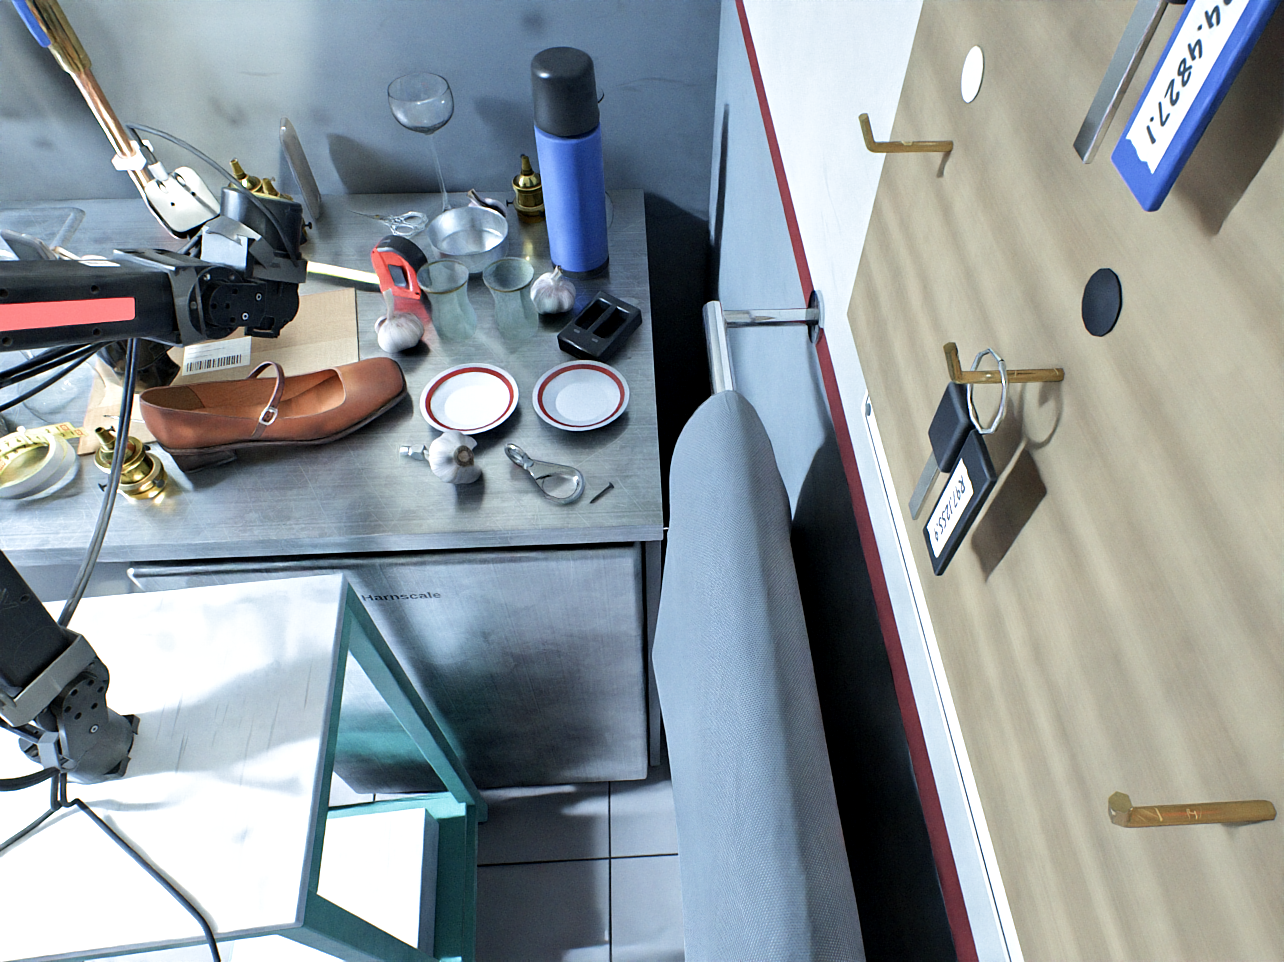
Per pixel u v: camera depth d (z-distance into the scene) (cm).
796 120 57.9
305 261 70.6
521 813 151.6
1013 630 24.0
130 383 68.8
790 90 59.6
